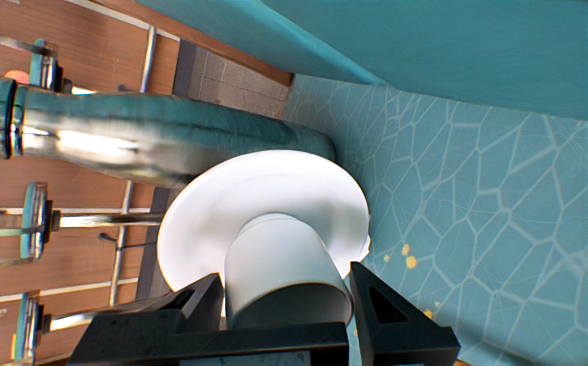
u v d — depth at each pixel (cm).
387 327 11.2
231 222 16.7
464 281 18.6
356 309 13.6
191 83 199.3
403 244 22.1
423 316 11.5
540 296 15.7
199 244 16.9
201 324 11.6
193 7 18.0
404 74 16.2
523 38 8.2
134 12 24.2
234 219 16.7
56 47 108.9
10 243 173.0
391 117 23.6
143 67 163.6
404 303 12.1
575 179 15.0
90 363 8.7
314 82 31.3
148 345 8.9
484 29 8.5
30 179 167.1
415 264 21.2
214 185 14.4
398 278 22.2
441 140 20.4
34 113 15.0
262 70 32.8
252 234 14.5
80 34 156.3
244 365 8.4
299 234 14.3
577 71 9.0
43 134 15.3
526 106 14.2
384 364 10.9
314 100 31.1
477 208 18.3
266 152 14.2
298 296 17.2
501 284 17.1
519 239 16.6
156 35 176.5
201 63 186.8
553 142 15.7
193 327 10.8
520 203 16.7
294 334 8.8
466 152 19.1
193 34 27.4
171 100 19.1
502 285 17.1
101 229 200.1
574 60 8.4
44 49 100.5
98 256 205.7
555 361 15.1
